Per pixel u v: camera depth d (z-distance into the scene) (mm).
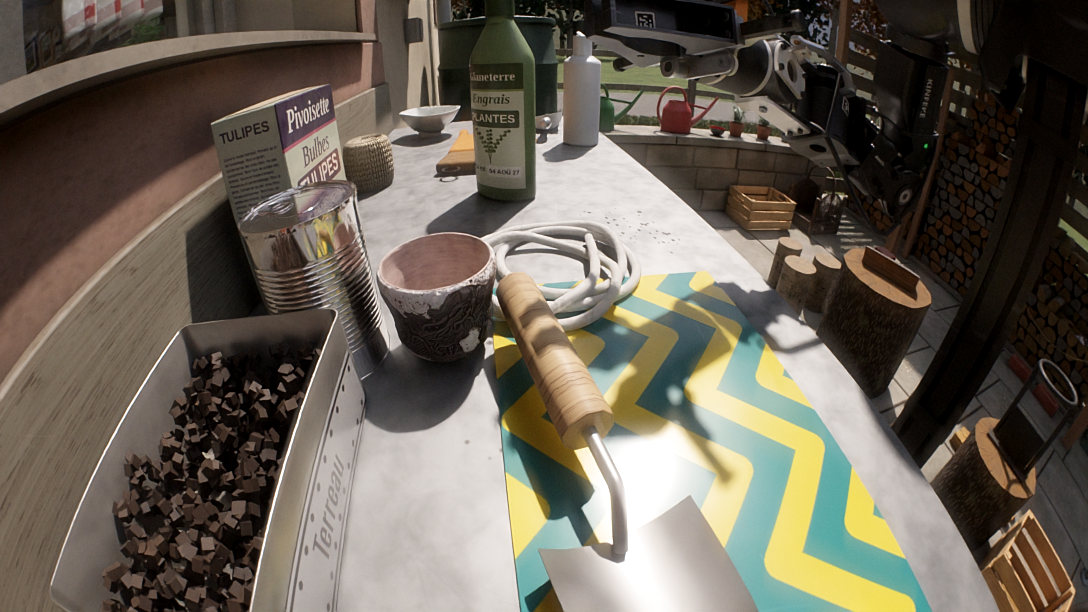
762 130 2541
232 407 167
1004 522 574
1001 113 1314
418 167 632
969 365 231
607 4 196
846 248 2368
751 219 2457
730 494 180
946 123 1684
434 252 275
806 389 235
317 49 459
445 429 221
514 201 487
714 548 149
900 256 2326
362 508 178
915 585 116
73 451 101
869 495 164
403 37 1123
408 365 263
